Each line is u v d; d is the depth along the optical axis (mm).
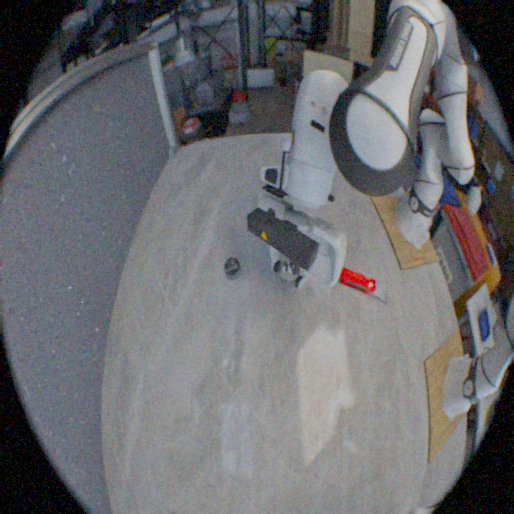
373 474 172
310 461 229
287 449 249
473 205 576
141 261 488
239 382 327
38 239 122
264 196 335
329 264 271
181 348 362
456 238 564
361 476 180
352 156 133
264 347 365
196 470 218
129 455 196
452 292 607
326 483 192
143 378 314
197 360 350
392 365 304
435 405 194
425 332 320
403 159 106
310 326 382
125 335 365
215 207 587
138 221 574
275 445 256
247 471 225
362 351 337
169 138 782
